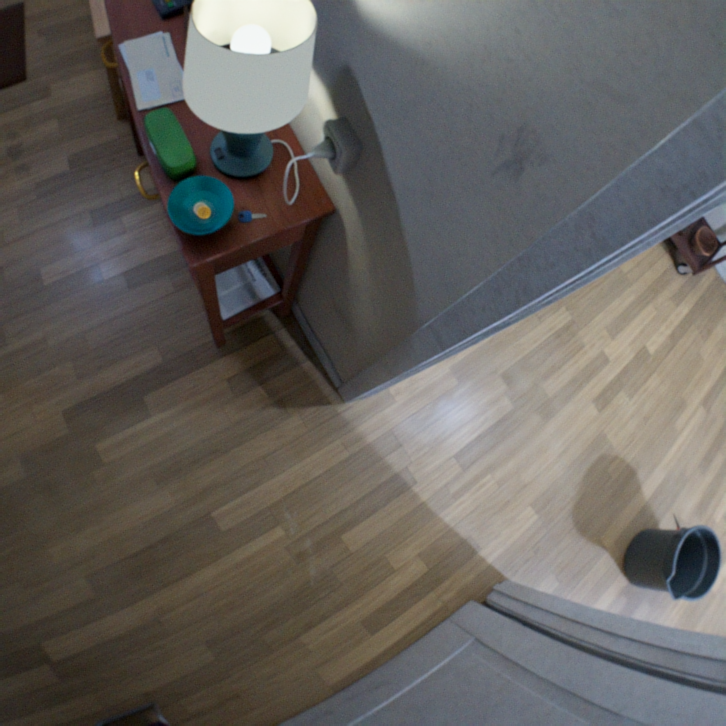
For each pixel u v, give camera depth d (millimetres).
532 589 1232
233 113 601
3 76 1306
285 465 1279
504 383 1742
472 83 504
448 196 617
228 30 669
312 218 846
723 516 1878
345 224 912
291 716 858
